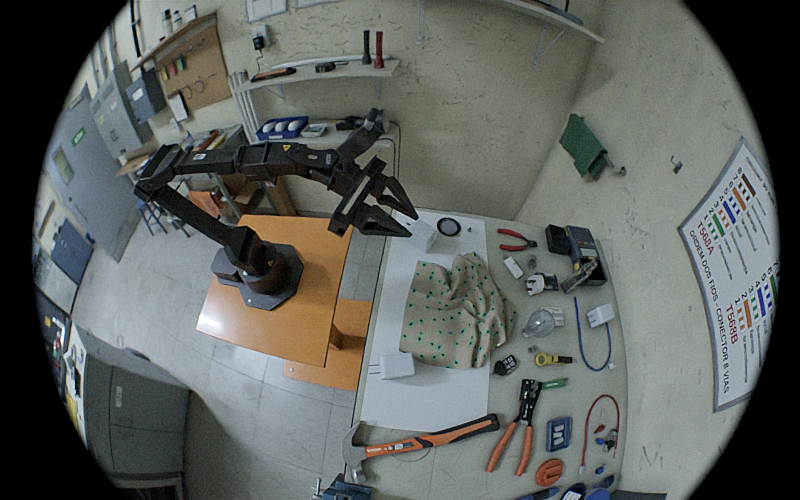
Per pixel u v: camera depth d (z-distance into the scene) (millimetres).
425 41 719
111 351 471
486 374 453
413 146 1193
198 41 545
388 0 566
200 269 1477
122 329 1022
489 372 457
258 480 754
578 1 367
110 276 1263
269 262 535
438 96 937
